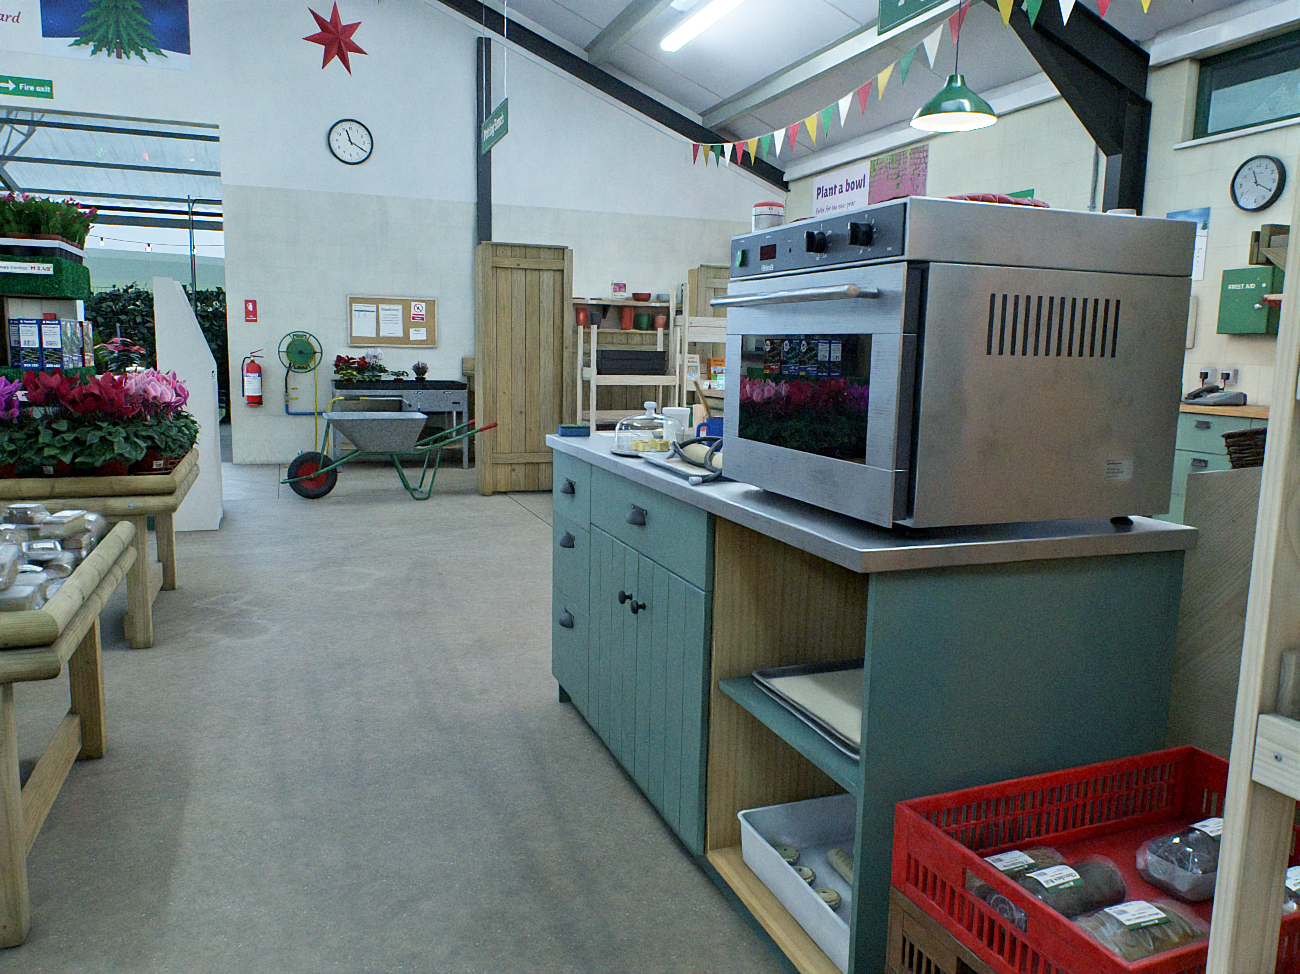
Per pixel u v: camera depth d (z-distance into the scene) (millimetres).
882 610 1431
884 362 1414
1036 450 1494
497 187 9327
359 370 8800
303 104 8628
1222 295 5469
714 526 1979
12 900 1825
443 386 8692
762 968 1822
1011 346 1448
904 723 1475
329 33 6685
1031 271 1442
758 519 1679
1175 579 1636
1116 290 1505
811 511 1695
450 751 2757
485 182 9184
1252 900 862
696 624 2002
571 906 2010
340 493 7330
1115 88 5964
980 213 1396
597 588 2644
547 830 2321
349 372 8750
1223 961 867
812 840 2063
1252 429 1688
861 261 1469
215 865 2137
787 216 10376
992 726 1538
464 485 7873
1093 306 1493
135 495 3521
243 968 1790
